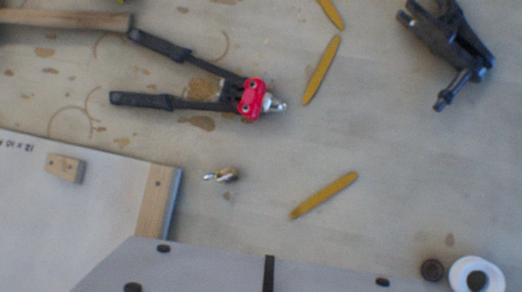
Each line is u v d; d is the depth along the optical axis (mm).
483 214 708
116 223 763
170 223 770
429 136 733
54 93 827
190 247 205
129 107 805
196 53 801
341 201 738
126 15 801
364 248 725
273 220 748
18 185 795
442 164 725
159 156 787
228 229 756
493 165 715
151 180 740
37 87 833
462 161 721
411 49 753
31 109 829
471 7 749
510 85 726
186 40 806
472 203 712
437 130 732
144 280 164
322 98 762
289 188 751
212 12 806
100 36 829
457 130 728
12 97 837
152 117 797
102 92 815
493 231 703
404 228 721
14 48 849
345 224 733
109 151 800
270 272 187
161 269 176
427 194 722
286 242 741
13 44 850
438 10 755
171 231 768
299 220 743
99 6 836
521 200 703
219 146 775
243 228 753
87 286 153
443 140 729
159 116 795
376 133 744
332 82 763
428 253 711
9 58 848
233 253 205
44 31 845
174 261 186
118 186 771
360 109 752
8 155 804
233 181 765
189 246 206
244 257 202
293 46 780
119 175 773
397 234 721
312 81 764
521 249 695
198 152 779
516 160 711
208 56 797
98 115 810
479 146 721
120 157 777
